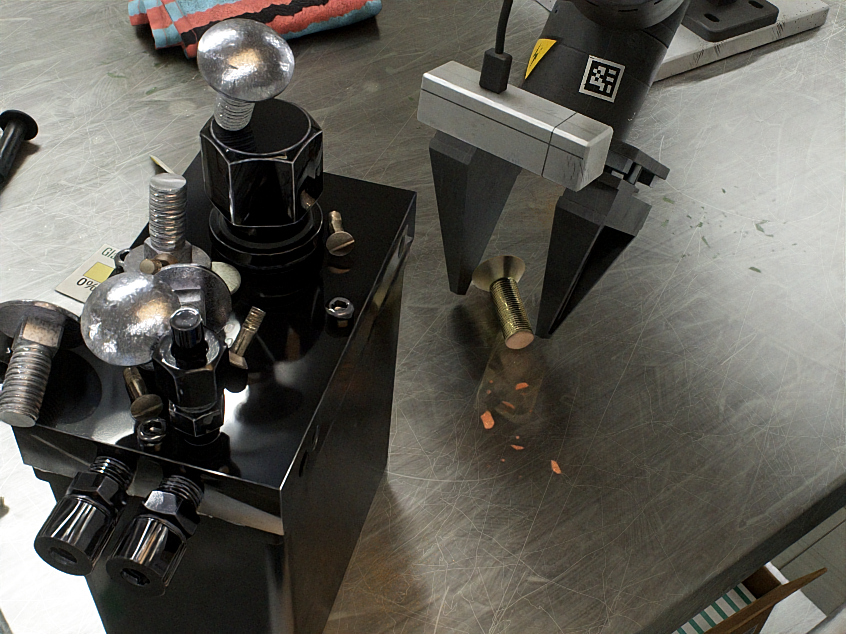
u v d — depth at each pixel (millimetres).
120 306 320
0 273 617
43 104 737
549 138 483
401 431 551
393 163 710
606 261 581
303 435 338
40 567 484
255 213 370
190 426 322
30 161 691
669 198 700
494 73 496
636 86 537
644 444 554
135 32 809
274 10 793
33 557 487
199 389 310
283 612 385
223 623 399
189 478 329
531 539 510
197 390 310
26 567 483
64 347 355
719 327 618
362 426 436
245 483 325
